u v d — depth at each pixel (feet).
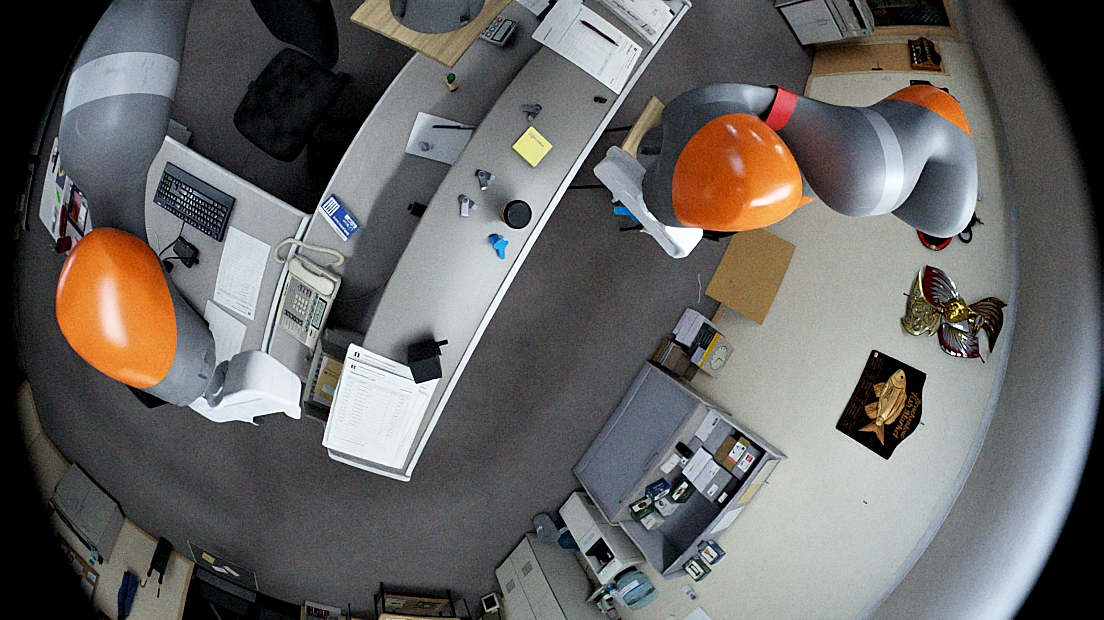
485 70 2.980
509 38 2.923
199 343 0.583
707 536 5.486
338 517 6.334
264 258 2.671
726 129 0.738
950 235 0.658
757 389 7.222
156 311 0.397
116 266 0.236
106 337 0.211
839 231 6.537
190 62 1.959
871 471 3.913
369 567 7.218
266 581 5.658
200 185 1.955
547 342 7.216
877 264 5.339
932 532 1.939
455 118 3.060
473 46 2.817
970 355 2.549
